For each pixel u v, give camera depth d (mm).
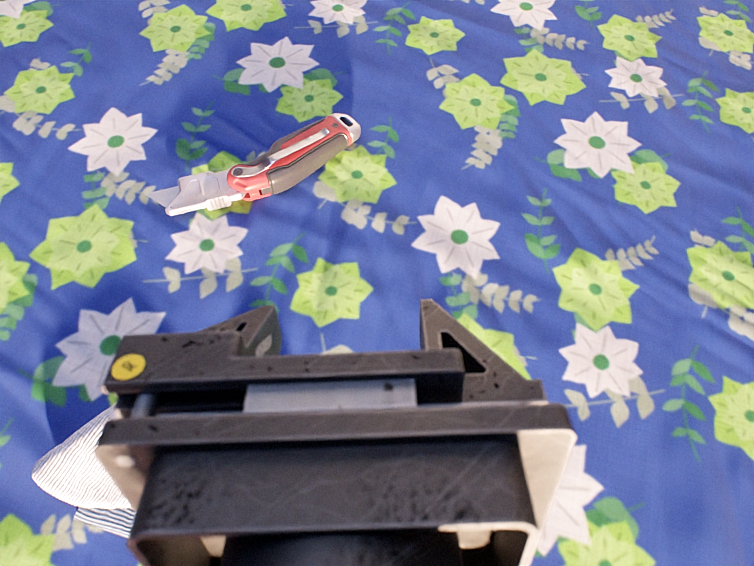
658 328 372
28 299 369
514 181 428
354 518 109
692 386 353
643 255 400
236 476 117
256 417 124
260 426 122
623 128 459
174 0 520
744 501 321
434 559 114
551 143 448
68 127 442
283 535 112
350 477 116
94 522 303
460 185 425
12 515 306
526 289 383
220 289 377
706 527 313
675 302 382
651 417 343
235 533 109
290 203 412
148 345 141
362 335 364
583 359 360
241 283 379
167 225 400
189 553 142
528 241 402
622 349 364
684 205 422
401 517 109
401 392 130
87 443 311
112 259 385
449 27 513
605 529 311
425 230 404
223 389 134
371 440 119
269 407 128
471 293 381
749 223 416
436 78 480
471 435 119
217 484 116
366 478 116
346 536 110
